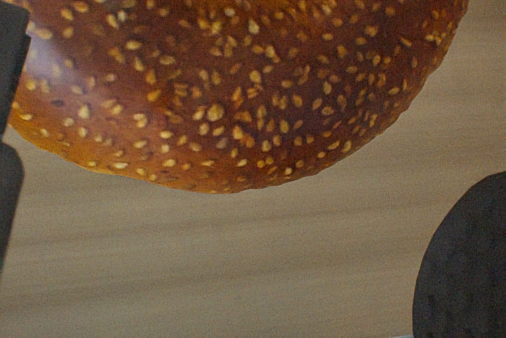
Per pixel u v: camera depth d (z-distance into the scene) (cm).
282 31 13.4
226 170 13.8
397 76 14.6
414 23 14.5
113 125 12.8
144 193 16.1
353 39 13.9
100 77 12.4
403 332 18.8
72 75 12.3
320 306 17.9
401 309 18.6
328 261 17.7
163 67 12.6
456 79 17.9
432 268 10.1
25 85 12.4
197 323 17.0
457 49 17.8
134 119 12.8
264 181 14.4
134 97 12.6
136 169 13.5
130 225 16.1
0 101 6.0
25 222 15.4
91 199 15.7
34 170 15.3
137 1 12.3
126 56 12.3
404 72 14.7
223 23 13.0
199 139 13.2
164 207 16.3
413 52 14.6
